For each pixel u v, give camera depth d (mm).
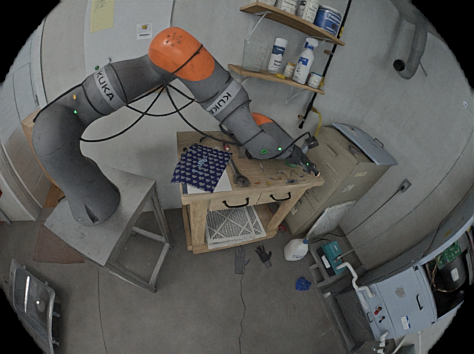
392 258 1137
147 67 363
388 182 1213
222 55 711
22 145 759
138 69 342
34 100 827
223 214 1396
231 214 1406
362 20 578
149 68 367
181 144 894
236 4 508
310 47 623
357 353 780
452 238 353
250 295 1156
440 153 679
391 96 1016
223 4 498
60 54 355
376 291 786
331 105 1147
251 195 850
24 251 719
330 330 981
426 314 352
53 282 737
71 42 349
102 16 336
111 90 305
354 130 1252
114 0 297
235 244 1313
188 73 343
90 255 427
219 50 686
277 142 505
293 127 1232
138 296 966
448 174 622
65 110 281
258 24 554
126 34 467
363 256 1480
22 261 641
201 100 427
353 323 923
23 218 882
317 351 848
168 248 1175
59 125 261
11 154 582
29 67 496
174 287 1087
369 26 609
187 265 1231
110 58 521
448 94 442
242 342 889
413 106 834
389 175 1197
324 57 817
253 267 1326
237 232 1292
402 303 568
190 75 349
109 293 904
